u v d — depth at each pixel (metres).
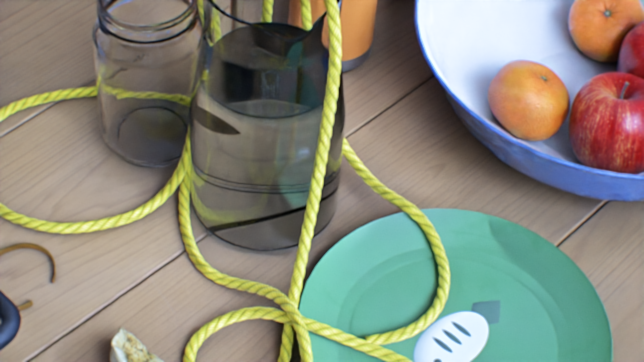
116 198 0.981
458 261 0.953
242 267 0.946
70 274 0.932
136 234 0.960
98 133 1.024
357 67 1.090
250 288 0.916
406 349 0.899
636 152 0.976
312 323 0.885
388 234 0.955
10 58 1.074
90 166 1.001
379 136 1.039
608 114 0.970
